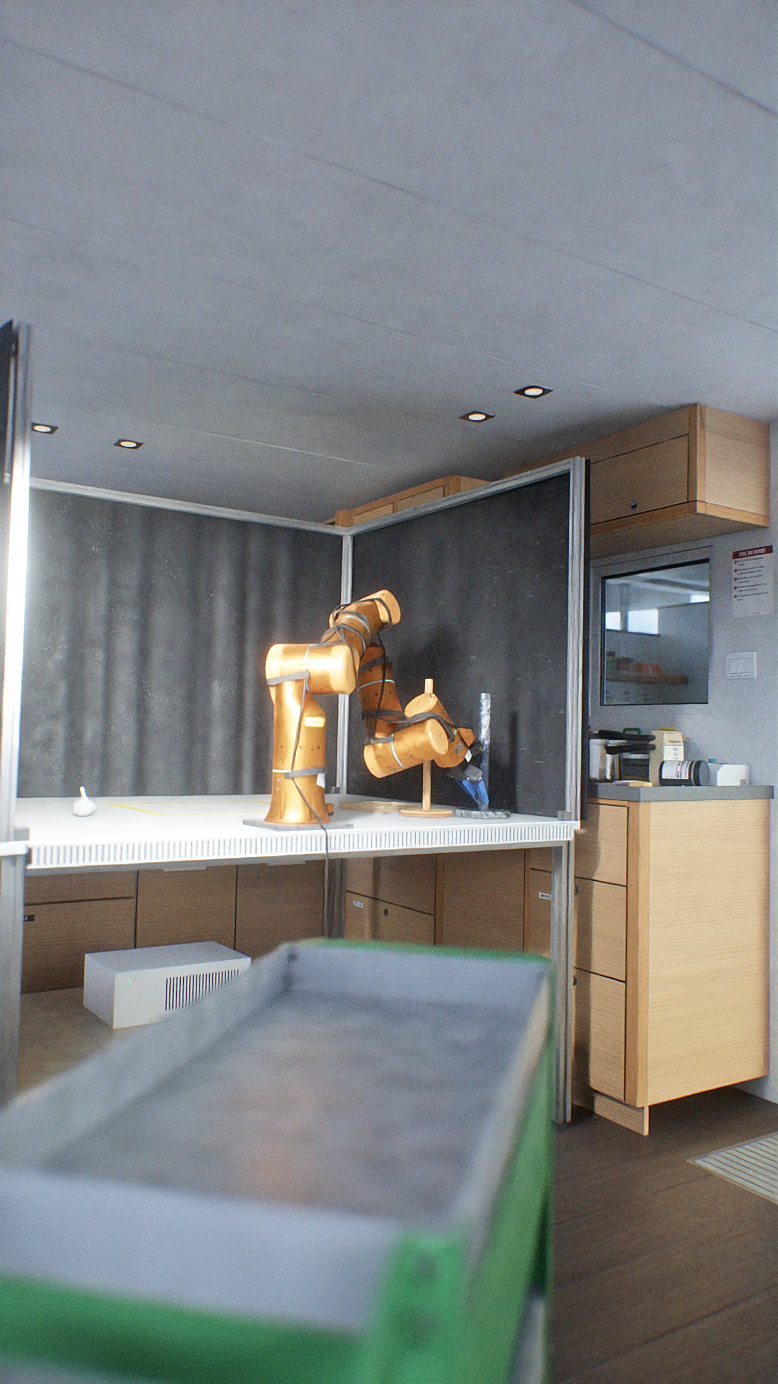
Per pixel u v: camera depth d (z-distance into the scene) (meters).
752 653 3.068
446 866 3.427
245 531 3.617
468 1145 0.803
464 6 1.347
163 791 3.406
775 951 2.962
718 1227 2.172
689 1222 2.192
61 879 3.449
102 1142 0.793
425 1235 0.545
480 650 3.158
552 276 2.128
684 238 1.954
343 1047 1.049
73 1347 0.593
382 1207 0.694
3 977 1.903
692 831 2.807
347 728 3.780
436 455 3.435
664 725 3.361
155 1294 0.583
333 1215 0.564
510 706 3.042
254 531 3.638
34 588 3.198
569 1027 2.717
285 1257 0.565
